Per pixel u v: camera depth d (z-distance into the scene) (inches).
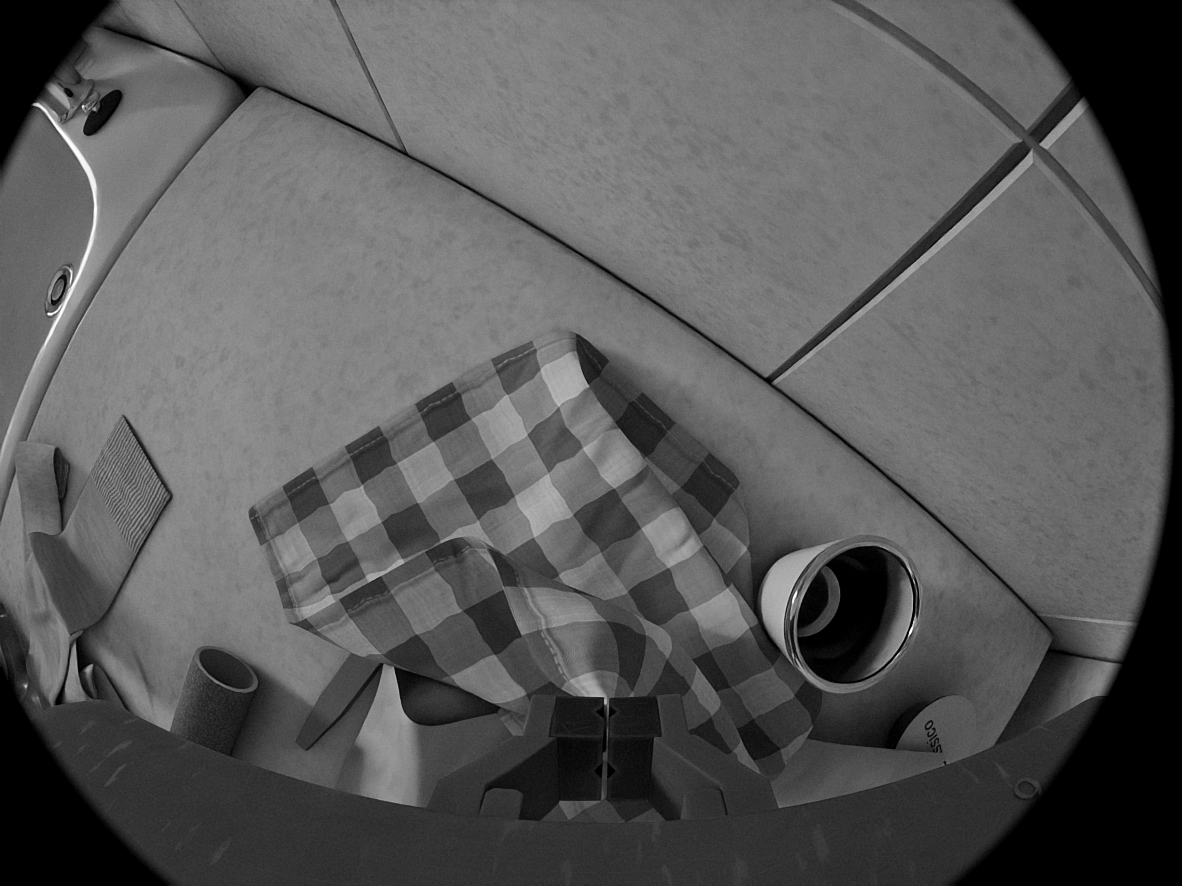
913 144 3.02
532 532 7.93
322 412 8.68
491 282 8.94
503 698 6.51
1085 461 3.79
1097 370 2.94
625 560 7.61
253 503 8.46
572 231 8.53
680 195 5.80
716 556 7.73
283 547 8.24
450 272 9.01
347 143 9.71
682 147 5.00
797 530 7.98
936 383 5.22
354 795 2.30
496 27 4.77
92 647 8.03
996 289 3.46
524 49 4.92
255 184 9.70
